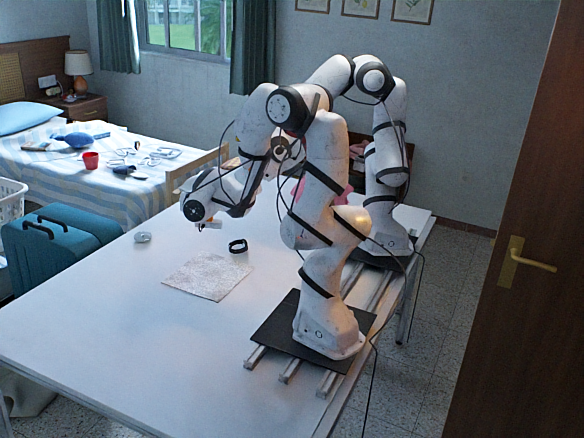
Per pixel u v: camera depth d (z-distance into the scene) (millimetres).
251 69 4051
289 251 1985
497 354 1723
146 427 1235
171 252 1929
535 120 1388
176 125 4770
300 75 4025
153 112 4830
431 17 3437
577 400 1669
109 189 3092
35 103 4100
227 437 1211
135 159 3532
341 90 1694
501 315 1660
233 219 2195
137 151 3602
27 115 3898
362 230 1365
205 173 1528
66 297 1650
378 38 3649
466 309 3029
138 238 1967
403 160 1722
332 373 1375
